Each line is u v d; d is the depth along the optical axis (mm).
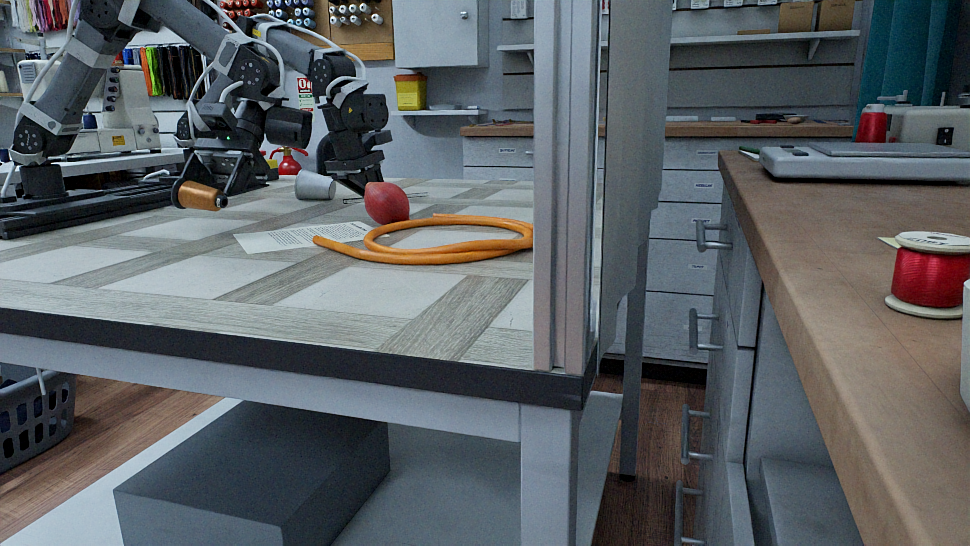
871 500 165
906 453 165
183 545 1028
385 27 2647
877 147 687
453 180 1612
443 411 527
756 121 2011
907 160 630
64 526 1157
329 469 1094
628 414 1599
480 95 2616
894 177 637
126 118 2685
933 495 148
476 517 1163
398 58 2527
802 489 604
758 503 674
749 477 670
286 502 1006
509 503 1202
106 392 2214
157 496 1027
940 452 165
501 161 2146
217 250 888
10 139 3509
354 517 1169
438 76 2650
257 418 1275
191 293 689
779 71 2239
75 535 1133
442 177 2764
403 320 593
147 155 2680
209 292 692
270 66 1027
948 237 266
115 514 1189
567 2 412
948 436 173
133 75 2699
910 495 148
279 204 1279
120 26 1010
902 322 259
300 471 1090
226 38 1006
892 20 1383
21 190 3137
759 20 2217
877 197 568
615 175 485
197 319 606
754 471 666
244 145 985
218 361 578
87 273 778
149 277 756
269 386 580
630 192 627
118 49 1051
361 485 1191
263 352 558
